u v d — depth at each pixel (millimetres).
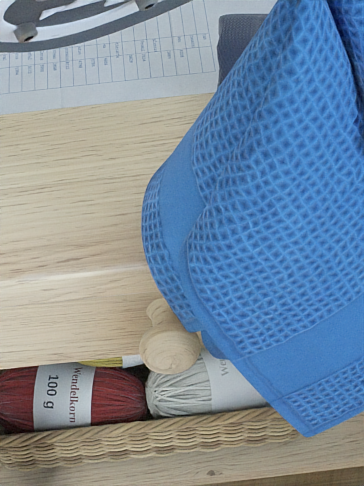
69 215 680
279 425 1153
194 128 596
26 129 727
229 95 556
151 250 639
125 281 661
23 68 763
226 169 552
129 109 734
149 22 787
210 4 796
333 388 654
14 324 719
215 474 1181
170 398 1136
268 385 644
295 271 580
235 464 1188
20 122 731
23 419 1161
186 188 600
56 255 661
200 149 583
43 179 699
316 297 596
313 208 554
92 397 1150
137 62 761
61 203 686
